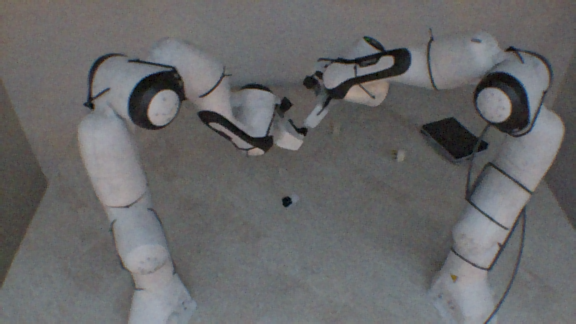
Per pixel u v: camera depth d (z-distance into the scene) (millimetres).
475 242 889
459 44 803
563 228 1355
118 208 913
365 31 1920
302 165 1605
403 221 1396
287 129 1260
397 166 1600
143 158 1637
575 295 1153
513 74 726
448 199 1469
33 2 1742
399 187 1516
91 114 756
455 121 1759
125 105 727
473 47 781
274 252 1304
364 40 1071
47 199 1465
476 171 1578
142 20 1843
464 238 904
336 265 1267
